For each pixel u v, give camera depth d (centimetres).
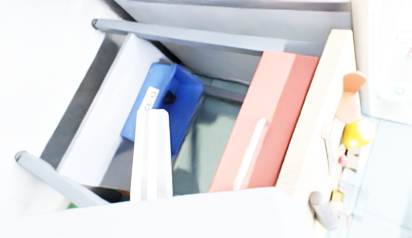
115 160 98.6
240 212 9.5
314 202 55.3
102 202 73.0
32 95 94.4
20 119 93.3
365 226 89.3
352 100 60.2
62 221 9.0
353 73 55.8
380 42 92.6
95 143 90.6
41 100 96.8
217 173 58.5
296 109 55.8
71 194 76.9
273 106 58.3
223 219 9.3
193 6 78.1
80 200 74.6
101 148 92.8
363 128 68.7
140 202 9.5
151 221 9.1
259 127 53.8
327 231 71.1
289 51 62.8
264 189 10.2
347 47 55.2
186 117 108.2
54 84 98.9
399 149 92.5
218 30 85.5
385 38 92.4
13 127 92.3
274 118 57.2
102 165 94.7
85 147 88.1
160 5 85.8
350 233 90.2
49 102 99.0
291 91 57.7
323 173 64.3
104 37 109.8
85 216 9.1
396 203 88.1
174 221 9.1
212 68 121.5
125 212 9.2
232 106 125.7
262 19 70.2
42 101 97.2
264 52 64.1
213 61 112.7
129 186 106.8
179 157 128.5
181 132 106.9
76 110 107.4
